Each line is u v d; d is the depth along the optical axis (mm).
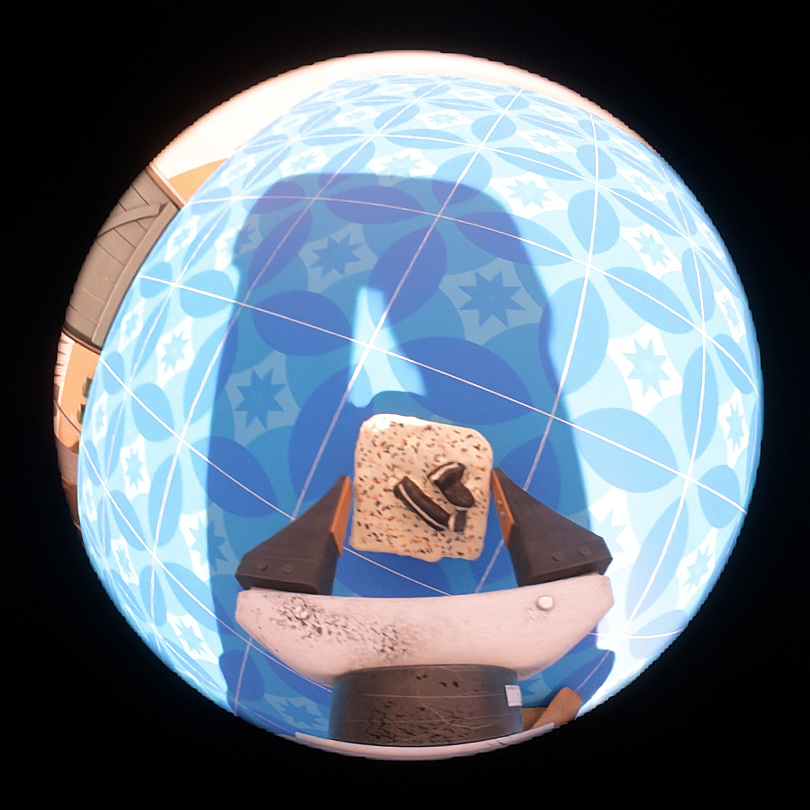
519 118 296
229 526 230
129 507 251
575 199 251
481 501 172
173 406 264
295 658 77
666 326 213
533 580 107
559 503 201
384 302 251
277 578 110
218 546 228
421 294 248
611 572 182
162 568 231
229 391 255
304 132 345
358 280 259
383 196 279
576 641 79
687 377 201
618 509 192
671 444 194
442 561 204
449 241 256
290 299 265
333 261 268
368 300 253
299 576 111
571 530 122
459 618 90
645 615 164
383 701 54
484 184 267
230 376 258
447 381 230
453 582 200
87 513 267
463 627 86
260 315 267
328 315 255
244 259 288
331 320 254
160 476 251
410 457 180
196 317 283
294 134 349
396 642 83
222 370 261
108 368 304
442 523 164
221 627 211
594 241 238
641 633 159
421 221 265
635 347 214
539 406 217
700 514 174
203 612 216
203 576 224
